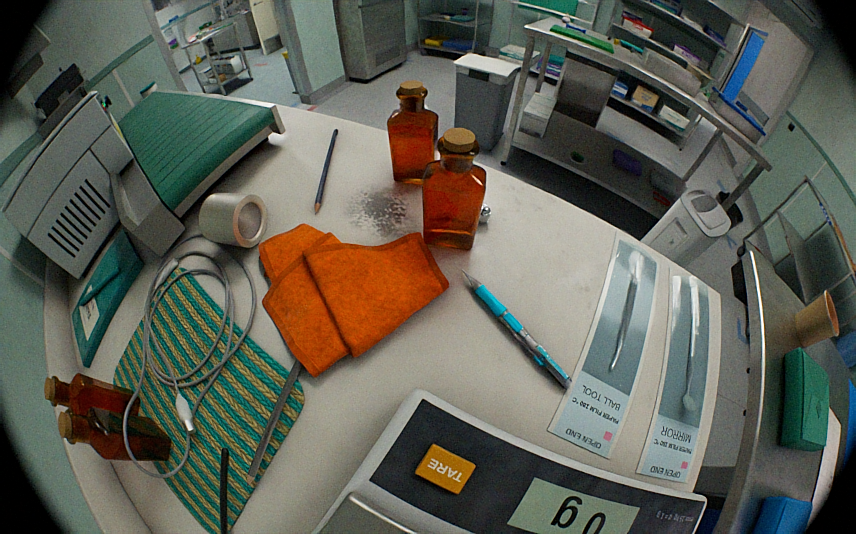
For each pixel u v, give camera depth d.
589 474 0.124
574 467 0.129
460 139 0.175
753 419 0.141
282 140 0.386
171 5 2.663
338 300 0.223
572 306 0.245
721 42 0.987
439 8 2.479
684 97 0.706
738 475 0.112
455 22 2.211
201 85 2.582
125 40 0.496
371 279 0.240
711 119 0.676
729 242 1.398
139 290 0.239
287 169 0.346
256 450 0.158
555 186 1.568
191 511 0.115
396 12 1.952
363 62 2.088
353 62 2.131
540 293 0.253
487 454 0.137
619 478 0.120
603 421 0.185
